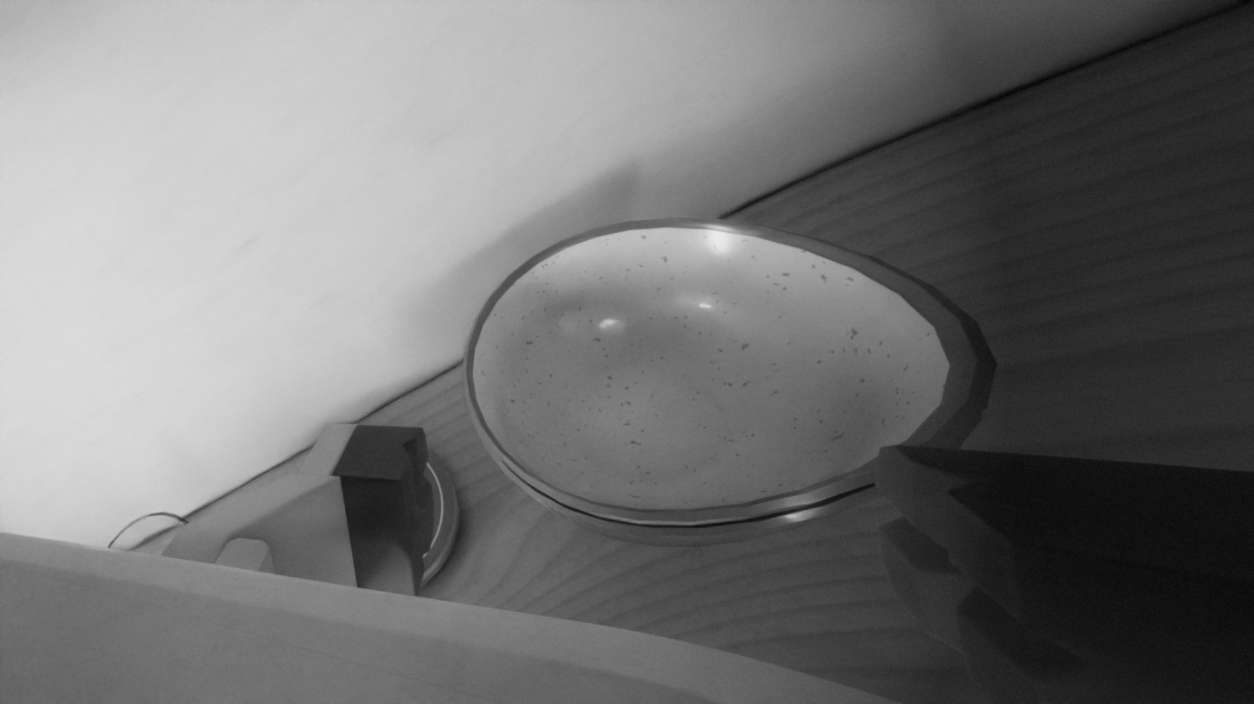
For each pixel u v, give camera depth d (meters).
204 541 0.086
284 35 0.306
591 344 0.380
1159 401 0.315
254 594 0.063
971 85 0.386
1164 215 0.345
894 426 0.279
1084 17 0.375
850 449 0.292
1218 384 0.315
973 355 0.268
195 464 0.479
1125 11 0.377
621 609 0.332
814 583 0.309
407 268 0.400
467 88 0.336
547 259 0.371
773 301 0.326
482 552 0.381
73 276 0.367
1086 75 0.382
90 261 0.362
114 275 0.370
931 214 0.369
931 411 0.267
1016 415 0.321
